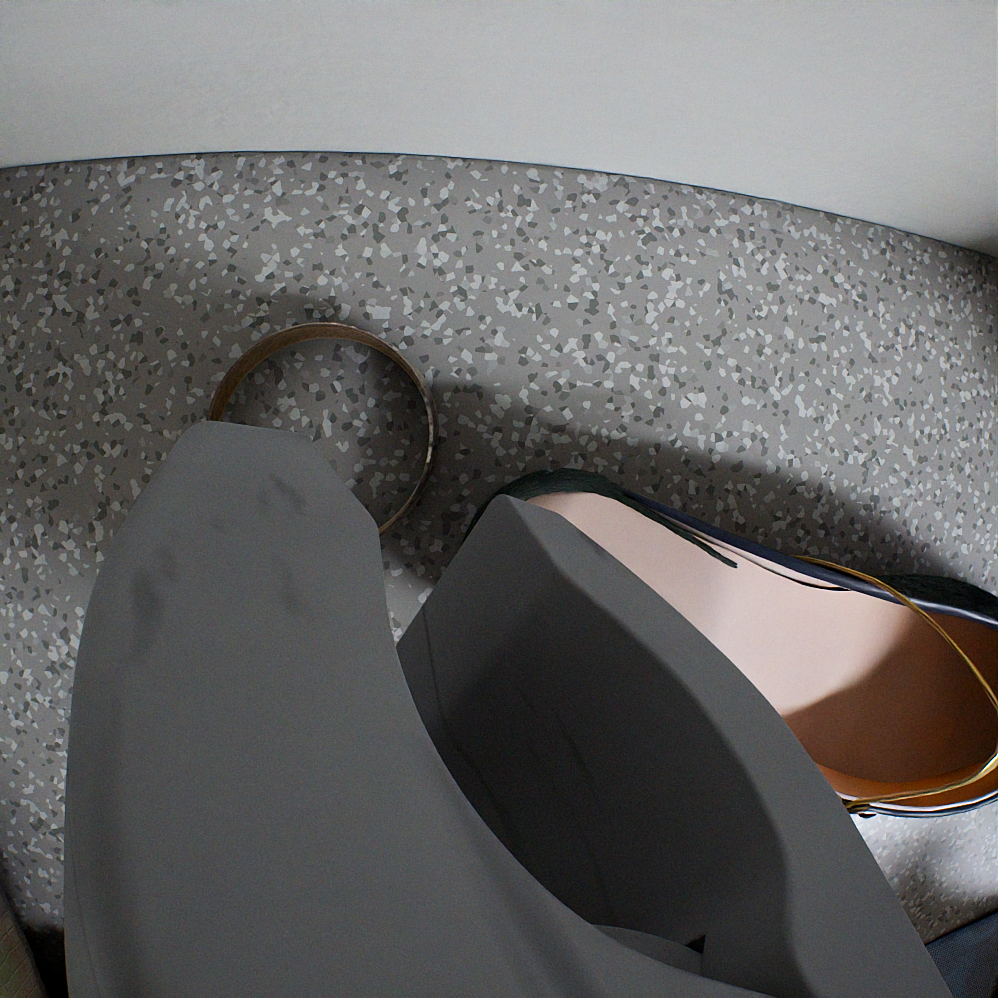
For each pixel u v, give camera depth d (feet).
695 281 0.567
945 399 0.618
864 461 0.603
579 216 0.547
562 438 0.553
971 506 0.630
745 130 0.455
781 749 0.218
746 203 0.572
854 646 0.570
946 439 0.620
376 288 0.523
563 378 0.551
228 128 0.461
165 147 0.480
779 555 0.463
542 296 0.545
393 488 0.533
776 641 0.516
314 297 0.515
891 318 0.603
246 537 0.178
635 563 0.465
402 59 0.381
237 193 0.500
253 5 0.310
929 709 0.611
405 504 0.532
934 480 0.619
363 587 0.182
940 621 0.606
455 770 0.311
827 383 0.592
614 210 0.552
